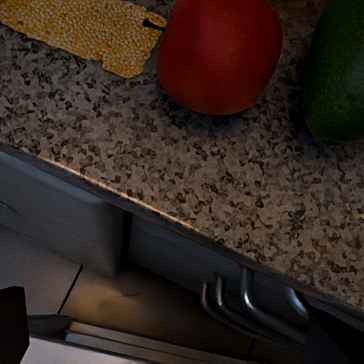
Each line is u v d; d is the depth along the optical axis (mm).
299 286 288
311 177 290
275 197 285
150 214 283
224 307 649
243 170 287
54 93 285
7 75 285
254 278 577
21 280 1122
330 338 61
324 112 257
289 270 276
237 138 291
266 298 677
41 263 1135
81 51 291
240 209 281
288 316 747
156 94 292
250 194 284
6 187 445
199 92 248
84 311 1122
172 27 239
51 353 406
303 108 274
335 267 280
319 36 263
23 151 276
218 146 289
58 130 281
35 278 1127
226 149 289
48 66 289
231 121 293
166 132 287
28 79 286
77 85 288
